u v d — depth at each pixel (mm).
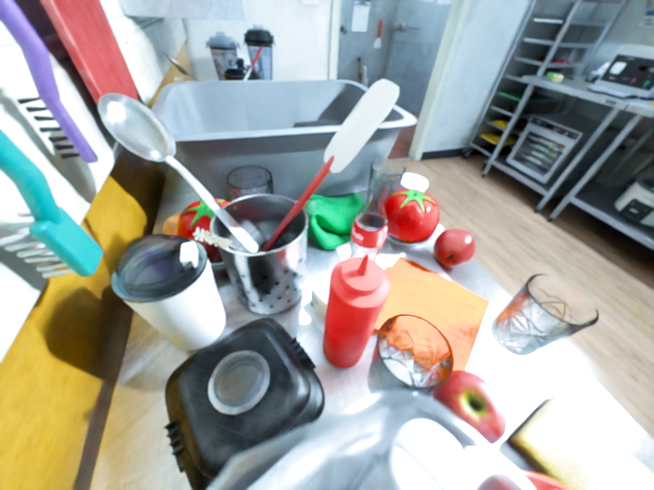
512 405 299
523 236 1950
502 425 233
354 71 3494
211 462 203
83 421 270
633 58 1604
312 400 250
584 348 1306
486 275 446
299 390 243
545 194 2084
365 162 546
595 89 1660
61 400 249
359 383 307
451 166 2768
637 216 1663
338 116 765
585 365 1242
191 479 212
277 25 1669
